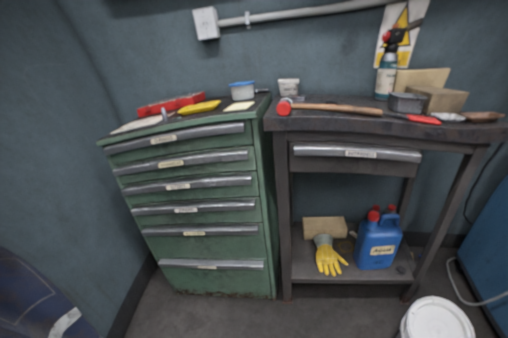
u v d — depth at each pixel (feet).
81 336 2.713
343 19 2.219
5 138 1.925
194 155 2.252
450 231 4.298
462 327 2.545
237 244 3.210
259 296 4.128
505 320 2.819
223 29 2.379
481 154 1.864
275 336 3.648
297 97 2.457
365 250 3.278
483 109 2.671
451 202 2.308
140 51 2.587
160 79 2.839
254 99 2.404
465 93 1.866
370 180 3.809
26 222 2.066
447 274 4.123
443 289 3.894
